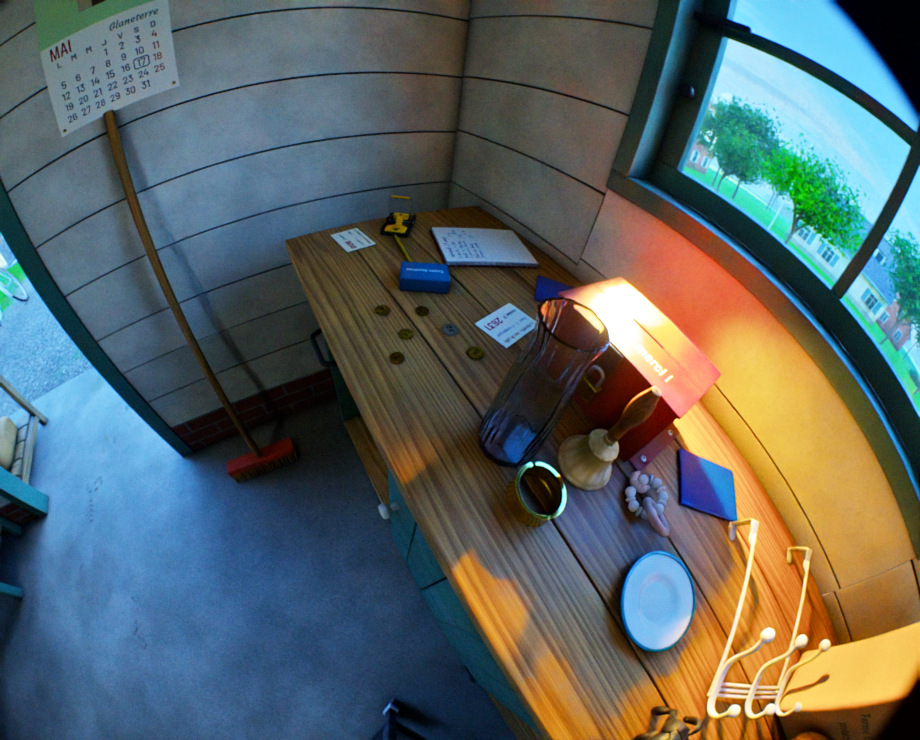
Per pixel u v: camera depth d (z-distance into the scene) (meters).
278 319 1.036
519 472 0.348
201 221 0.661
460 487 0.370
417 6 0.433
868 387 0.178
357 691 0.815
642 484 0.363
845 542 0.197
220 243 0.737
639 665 0.239
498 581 0.307
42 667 0.510
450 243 0.673
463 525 0.343
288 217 0.786
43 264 0.445
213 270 0.783
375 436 0.408
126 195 0.464
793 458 0.308
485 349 0.501
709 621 0.255
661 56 0.240
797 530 0.298
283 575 1.037
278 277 0.916
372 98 0.616
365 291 0.572
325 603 0.994
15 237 0.342
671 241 0.425
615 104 0.375
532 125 0.560
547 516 0.318
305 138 0.634
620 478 0.381
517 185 0.694
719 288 0.376
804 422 0.282
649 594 0.285
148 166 0.479
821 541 0.246
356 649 0.906
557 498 0.347
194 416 1.143
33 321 1.832
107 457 1.206
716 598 0.272
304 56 0.462
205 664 0.787
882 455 0.141
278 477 1.263
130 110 0.356
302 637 0.912
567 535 0.337
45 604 0.702
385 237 0.699
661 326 0.385
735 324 0.369
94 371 1.515
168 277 0.716
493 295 0.588
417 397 0.441
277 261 0.874
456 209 0.826
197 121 0.468
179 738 0.573
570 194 0.575
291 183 0.714
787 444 0.317
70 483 1.084
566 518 0.349
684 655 0.235
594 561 0.318
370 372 0.462
